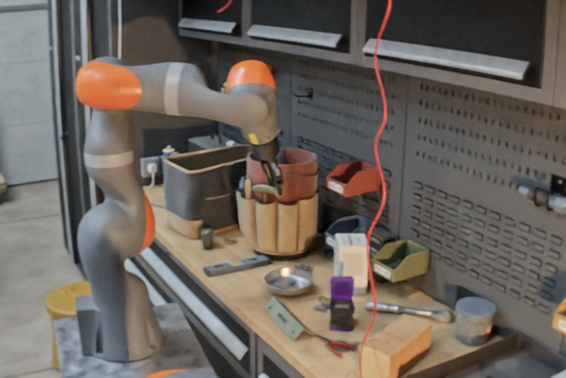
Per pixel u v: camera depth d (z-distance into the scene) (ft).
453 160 5.793
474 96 5.453
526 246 5.134
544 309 5.005
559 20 3.863
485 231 5.546
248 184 6.981
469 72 4.639
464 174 5.692
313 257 7.278
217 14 8.225
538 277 5.371
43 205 18.195
